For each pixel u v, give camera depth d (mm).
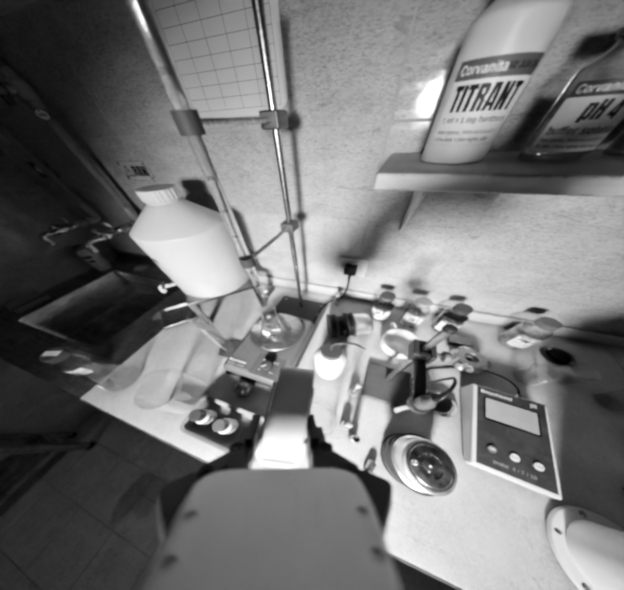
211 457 399
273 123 277
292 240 460
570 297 476
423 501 340
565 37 224
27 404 919
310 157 403
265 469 127
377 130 338
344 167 399
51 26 360
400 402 448
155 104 412
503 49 175
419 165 253
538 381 480
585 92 186
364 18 254
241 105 367
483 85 193
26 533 844
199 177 522
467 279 524
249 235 642
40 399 955
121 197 684
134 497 911
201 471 135
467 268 498
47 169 622
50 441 945
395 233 481
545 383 447
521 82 190
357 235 518
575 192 193
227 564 78
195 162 491
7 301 782
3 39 401
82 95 443
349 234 523
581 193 192
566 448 384
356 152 373
